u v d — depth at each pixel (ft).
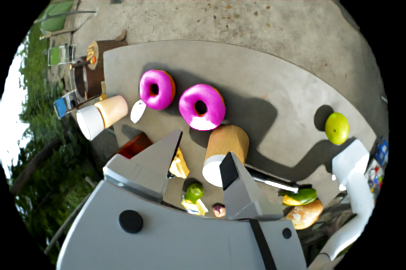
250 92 0.729
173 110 1.018
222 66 0.710
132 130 1.374
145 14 2.942
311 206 0.817
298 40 1.929
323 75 2.018
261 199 0.198
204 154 1.142
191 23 2.853
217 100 0.729
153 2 2.579
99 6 2.725
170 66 0.827
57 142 10.157
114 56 0.932
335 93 0.423
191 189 1.289
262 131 0.827
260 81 0.667
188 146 1.162
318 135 0.631
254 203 0.171
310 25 1.363
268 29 2.191
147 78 0.818
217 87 0.796
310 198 0.737
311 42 1.708
